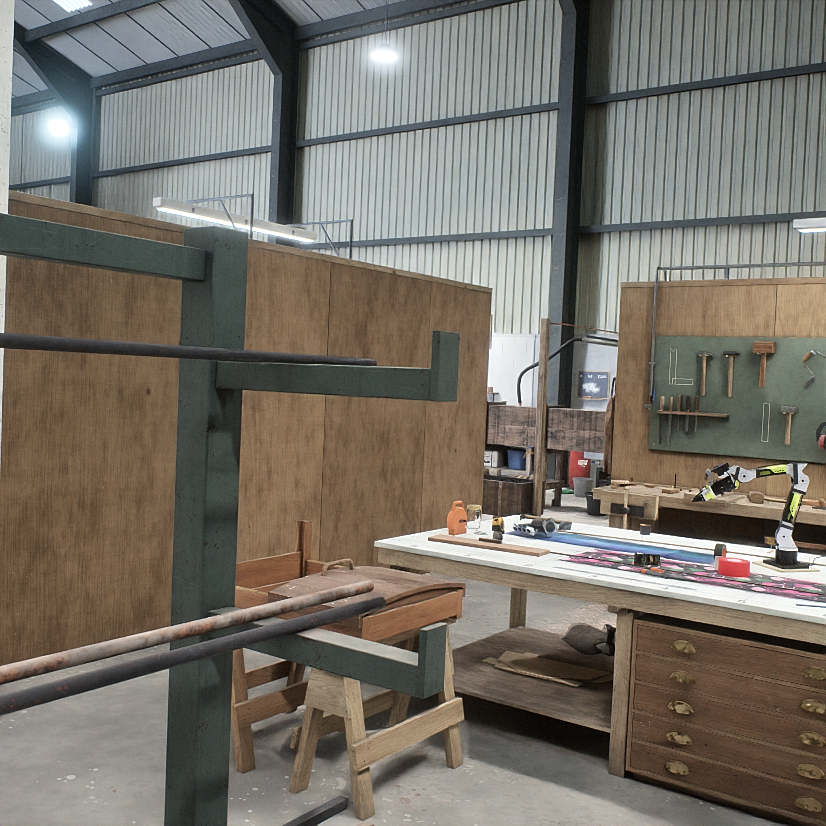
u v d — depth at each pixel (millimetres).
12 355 4590
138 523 5266
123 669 914
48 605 4829
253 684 4145
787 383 6583
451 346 1013
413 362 7329
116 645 994
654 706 3674
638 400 7242
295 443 6282
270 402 6067
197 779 1206
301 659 1110
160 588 5419
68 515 4896
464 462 8017
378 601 1243
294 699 3926
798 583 3846
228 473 1221
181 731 1219
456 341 1021
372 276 6852
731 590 3670
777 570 4100
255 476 5994
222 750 1239
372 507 7007
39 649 4800
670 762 3630
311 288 6325
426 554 4266
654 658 3673
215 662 1221
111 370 5063
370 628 3359
